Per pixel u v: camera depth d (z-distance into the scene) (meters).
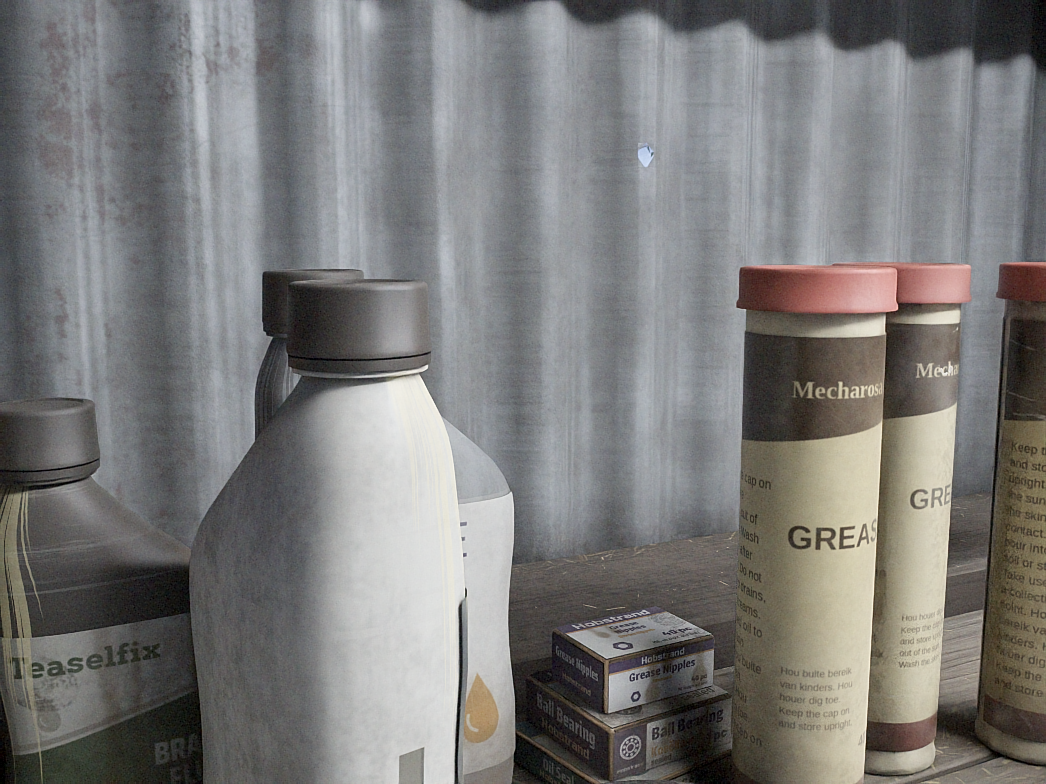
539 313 0.700
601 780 0.438
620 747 0.436
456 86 0.658
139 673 0.369
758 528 0.407
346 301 0.279
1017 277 0.463
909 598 0.460
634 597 0.639
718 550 0.736
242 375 0.630
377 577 0.285
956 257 0.864
